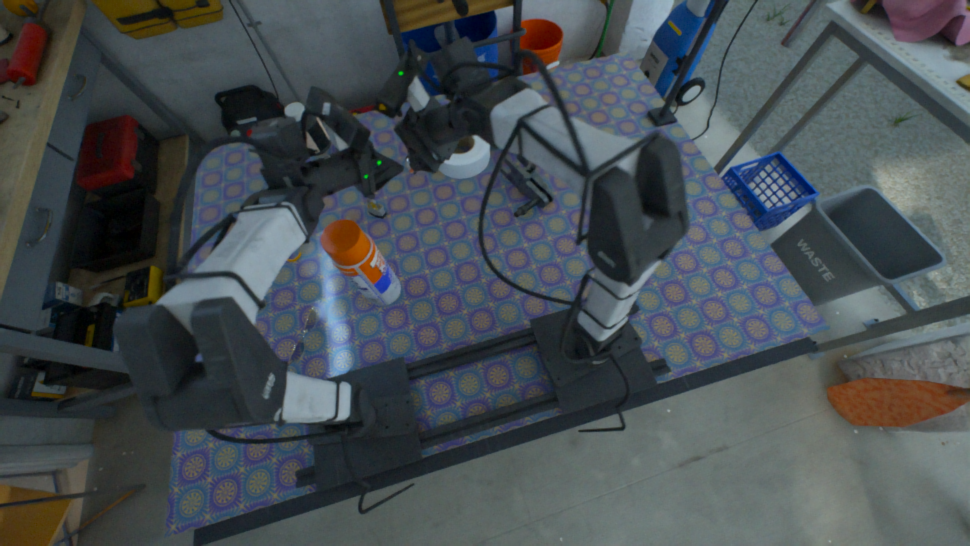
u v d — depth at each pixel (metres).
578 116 1.030
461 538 1.300
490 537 1.298
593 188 0.325
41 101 1.127
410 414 0.663
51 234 1.082
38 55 1.193
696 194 0.897
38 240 1.017
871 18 1.053
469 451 0.676
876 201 1.367
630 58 1.126
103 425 1.526
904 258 1.334
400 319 0.791
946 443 1.357
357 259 0.617
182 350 0.314
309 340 0.780
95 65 1.443
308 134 0.945
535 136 0.362
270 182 0.487
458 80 0.476
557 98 0.316
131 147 1.678
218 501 0.657
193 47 1.695
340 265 0.625
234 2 1.597
